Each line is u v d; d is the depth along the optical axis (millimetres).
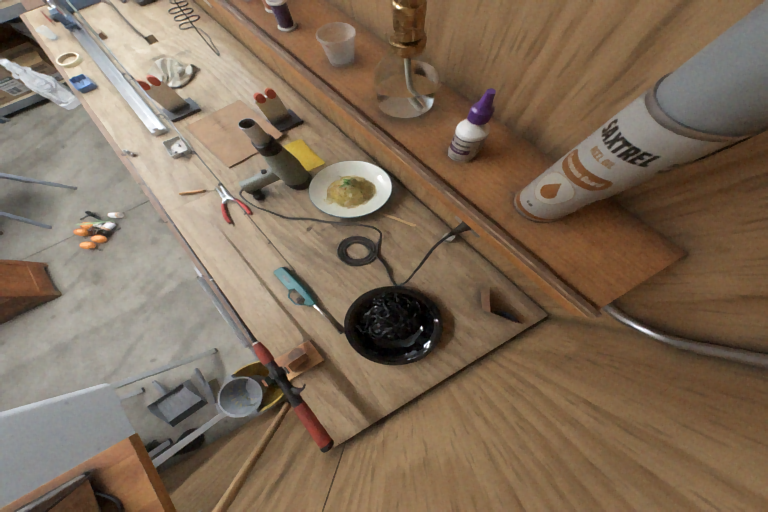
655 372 278
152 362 1396
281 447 677
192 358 1237
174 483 909
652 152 115
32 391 1381
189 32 879
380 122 266
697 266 214
